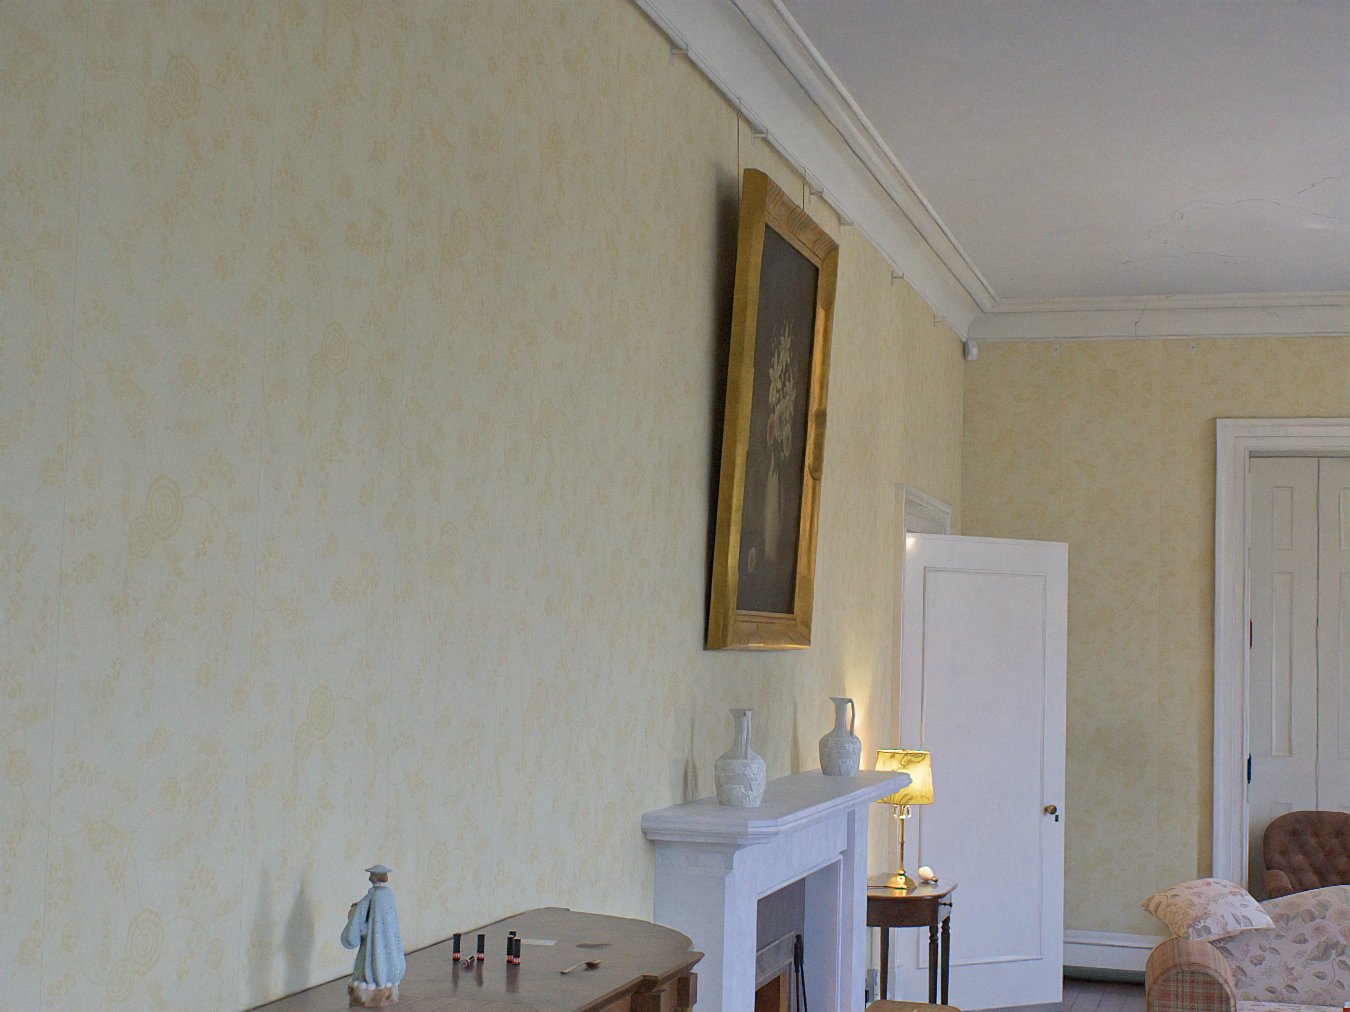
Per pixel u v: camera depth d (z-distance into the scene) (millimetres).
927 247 8755
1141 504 10269
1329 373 10038
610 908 4859
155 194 2839
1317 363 10060
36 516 2567
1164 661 10175
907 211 8076
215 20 2999
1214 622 10115
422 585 3754
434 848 3817
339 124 3404
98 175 2699
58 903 2620
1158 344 10304
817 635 7122
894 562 8597
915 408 9119
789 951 6404
